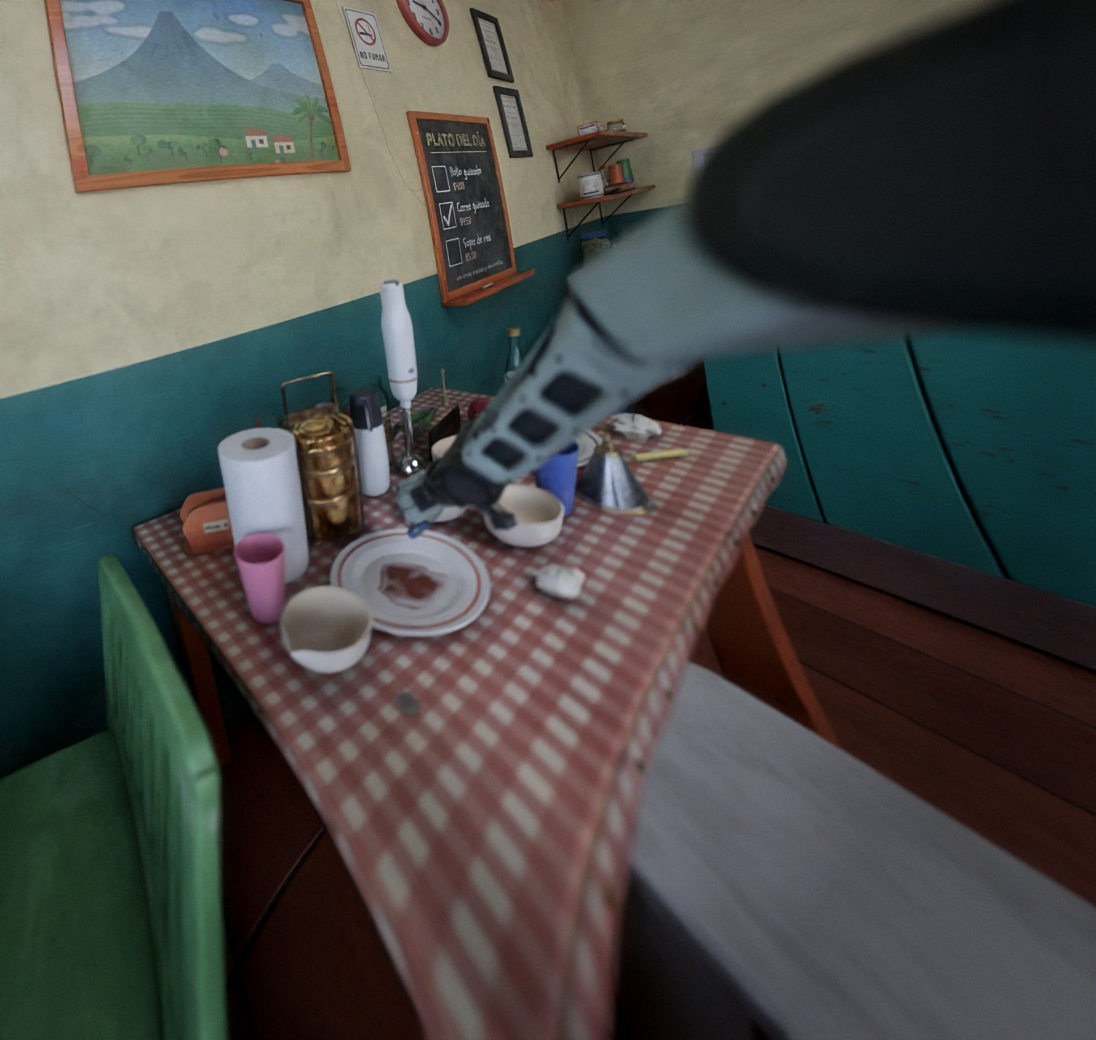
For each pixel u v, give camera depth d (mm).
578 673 351
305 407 1066
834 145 127
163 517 877
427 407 1106
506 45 1678
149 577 884
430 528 630
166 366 922
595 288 223
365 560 594
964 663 881
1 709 739
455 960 244
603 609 400
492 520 432
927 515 921
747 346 168
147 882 430
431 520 522
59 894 457
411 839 277
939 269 119
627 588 416
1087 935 438
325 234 1116
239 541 572
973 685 853
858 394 925
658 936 437
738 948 404
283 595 531
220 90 1004
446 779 301
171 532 814
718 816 456
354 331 1144
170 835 372
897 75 121
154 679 401
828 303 133
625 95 1926
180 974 353
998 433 860
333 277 1120
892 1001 399
